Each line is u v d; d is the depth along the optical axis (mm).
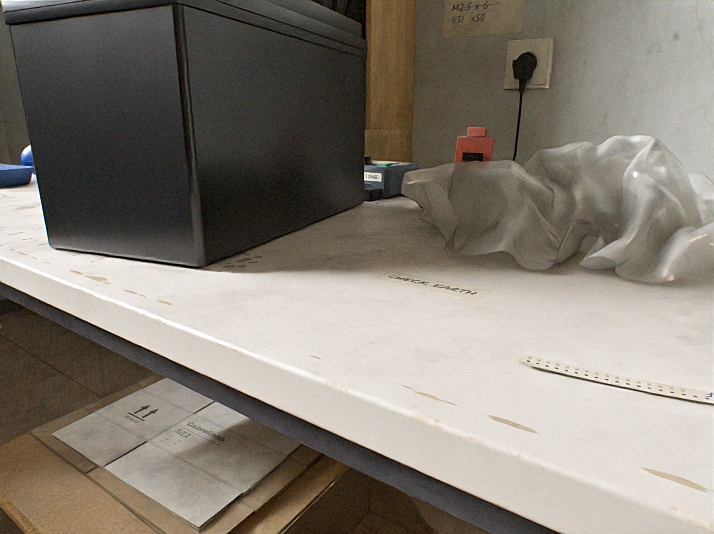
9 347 1943
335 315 282
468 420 183
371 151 902
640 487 148
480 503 223
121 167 366
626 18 753
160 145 347
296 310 289
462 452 177
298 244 442
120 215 380
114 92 350
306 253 412
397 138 966
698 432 174
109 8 331
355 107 587
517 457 165
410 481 245
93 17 339
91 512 875
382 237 469
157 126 343
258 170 416
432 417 185
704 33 702
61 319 450
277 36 419
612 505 149
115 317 308
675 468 156
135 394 1211
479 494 177
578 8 788
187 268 371
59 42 357
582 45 797
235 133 381
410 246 435
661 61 740
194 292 319
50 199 405
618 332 258
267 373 232
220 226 377
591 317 278
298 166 477
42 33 361
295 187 476
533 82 843
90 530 835
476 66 905
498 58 879
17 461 1005
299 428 286
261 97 408
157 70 331
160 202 361
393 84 924
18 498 905
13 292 507
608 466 158
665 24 727
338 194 570
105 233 391
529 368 221
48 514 869
